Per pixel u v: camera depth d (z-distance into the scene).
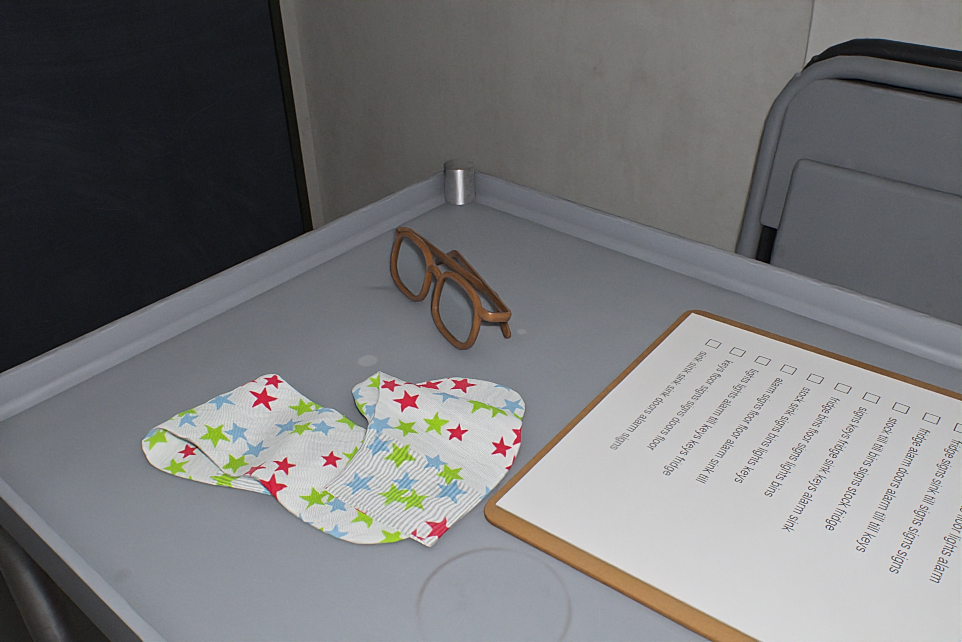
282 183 1.701
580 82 1.239
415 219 0.705
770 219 0.941
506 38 1.294
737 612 0.371
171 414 0.503
